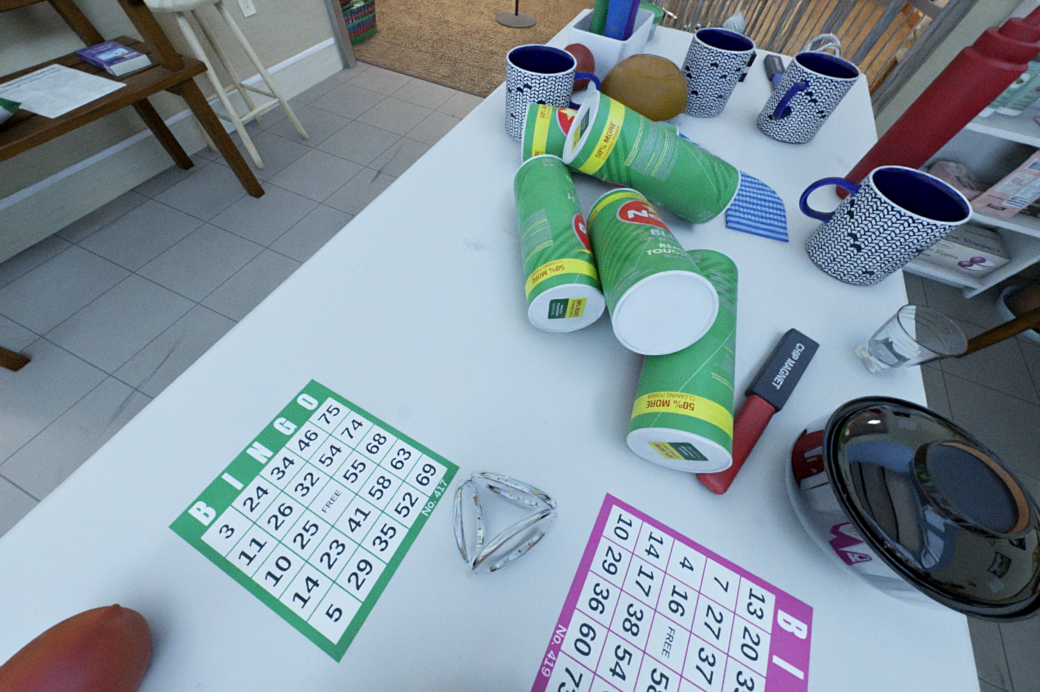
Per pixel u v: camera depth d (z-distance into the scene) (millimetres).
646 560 235
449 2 2814
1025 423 1145
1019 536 169
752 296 365
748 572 235
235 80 1576
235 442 259
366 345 308
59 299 1172
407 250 370
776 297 366
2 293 1170
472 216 403
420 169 443
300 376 289
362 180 1589
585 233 318
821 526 209
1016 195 1152
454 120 1899
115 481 241
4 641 197
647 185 358
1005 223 1208
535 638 211
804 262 396
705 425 218
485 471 209
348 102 1930
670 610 222
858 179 440
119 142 1385
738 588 230
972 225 1446
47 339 1094
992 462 190
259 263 1303
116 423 976
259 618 208
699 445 224
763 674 208
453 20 2625
